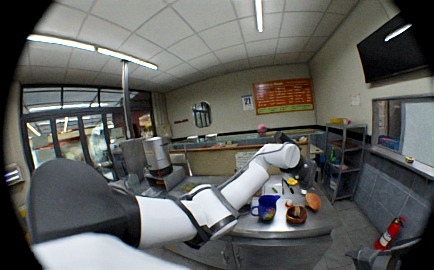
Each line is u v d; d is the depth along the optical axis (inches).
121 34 30.98
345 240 25.07
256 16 37.85
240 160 41.34
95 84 59.08
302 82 93.60
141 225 4.35
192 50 64.29
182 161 48.51
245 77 110.47
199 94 129.50
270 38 56.51
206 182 40.60
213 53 72.38
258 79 107.08
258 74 105.86
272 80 103.10
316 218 16.50
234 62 91.00
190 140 38.04
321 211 17.60
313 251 15.61
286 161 10.83
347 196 43.33
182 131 146.99
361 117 38.12
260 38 57.11
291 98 100.85
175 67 82.72
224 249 21.17
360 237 21.75
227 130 128.51
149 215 5.08
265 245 18.79
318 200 18.62
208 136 35.56
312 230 14.74
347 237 25.74
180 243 28.70
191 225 7.08
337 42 38.72
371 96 28.46
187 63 80.55
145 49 49.44
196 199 10.16
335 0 16.47
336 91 56.92
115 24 23.92
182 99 137.60
